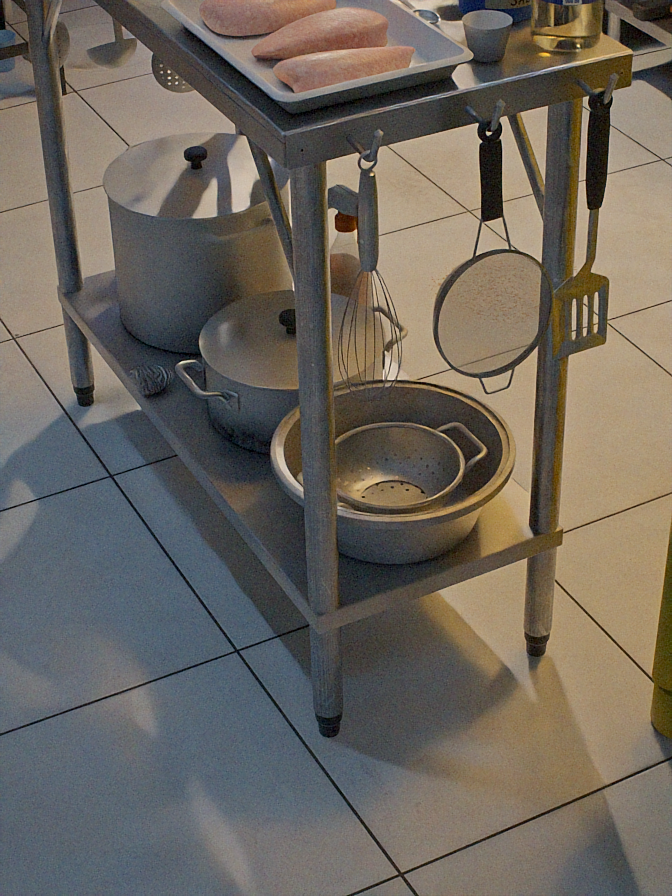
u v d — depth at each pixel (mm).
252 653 2419
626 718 2306
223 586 2532
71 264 2730
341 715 2272
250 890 2085
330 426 1998
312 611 2158
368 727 2302
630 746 2265
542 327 1936
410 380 2354
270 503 2326
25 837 2153
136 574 2555
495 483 2173
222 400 2374
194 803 2199
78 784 2225
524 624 2378
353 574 2210
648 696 2338
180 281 2536
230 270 2536
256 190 2526
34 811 2188
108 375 2968
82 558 2585
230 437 2427
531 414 2859
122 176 2569
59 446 2808
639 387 2916
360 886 2088
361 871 2107
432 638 2438
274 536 2272
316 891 2083
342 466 2307
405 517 2122
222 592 2521
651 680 2363
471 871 2104
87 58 4019
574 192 1986
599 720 2305
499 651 2415
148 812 2187
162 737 2292
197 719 2318
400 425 2322
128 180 2556
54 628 2463
